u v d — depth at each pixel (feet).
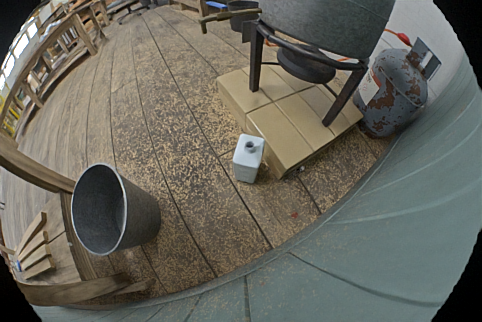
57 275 0.667
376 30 0.543
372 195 1.079
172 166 2.079
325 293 0.440
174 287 1.492
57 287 0.368
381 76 1.330
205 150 2.149
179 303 1.050
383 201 0.805
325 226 1.332
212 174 2.029
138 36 3.927
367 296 0.259
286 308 0.484
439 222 0.196
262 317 0.490
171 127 2.303
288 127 1.757
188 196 1.933
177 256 1.658
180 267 1.604
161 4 6.071
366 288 0.313
